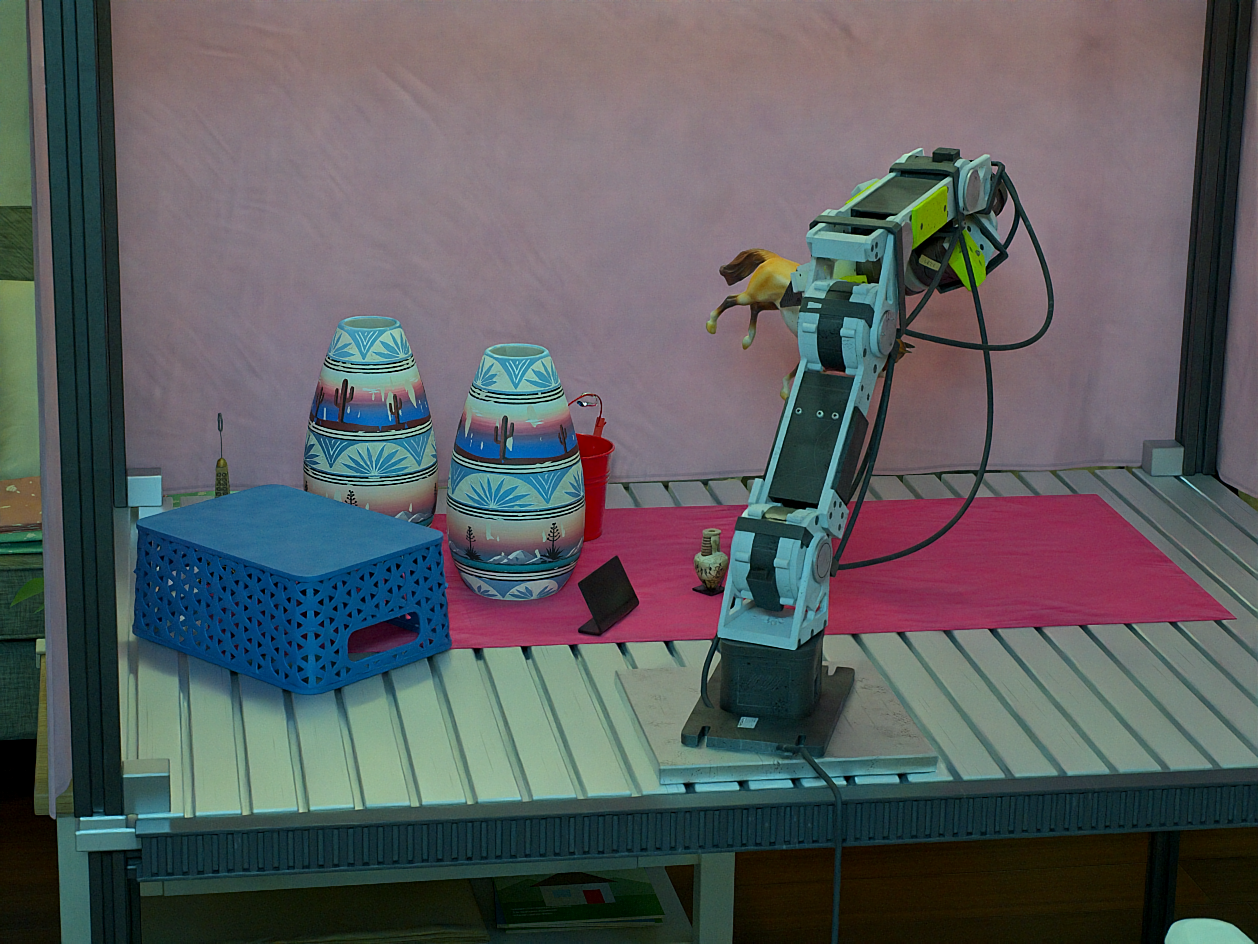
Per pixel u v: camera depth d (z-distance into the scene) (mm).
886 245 2631
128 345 3250
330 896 3833
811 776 2508
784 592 2561
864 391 2636
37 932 4167
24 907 4248
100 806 2407
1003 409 3449
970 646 2850
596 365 3347
